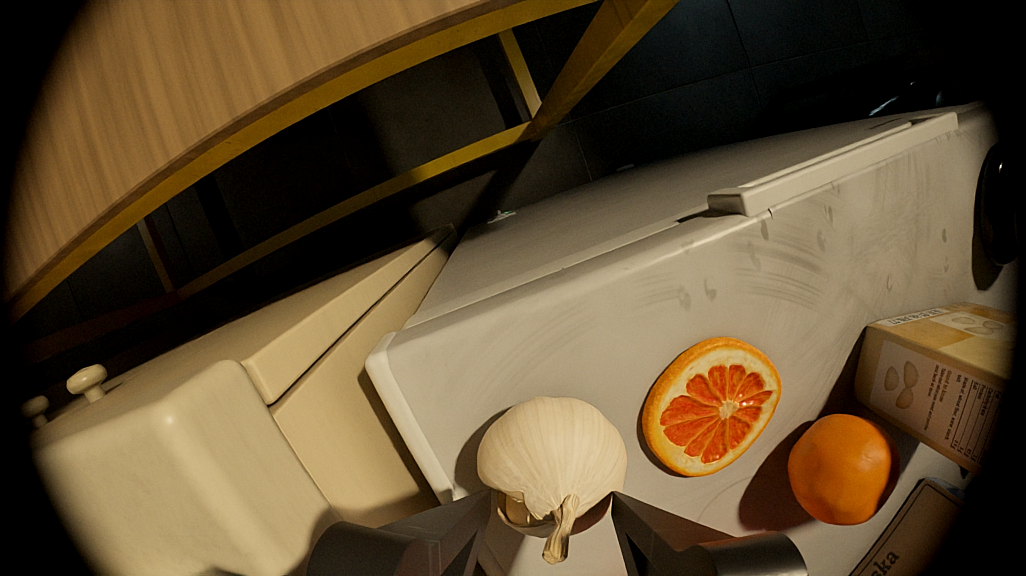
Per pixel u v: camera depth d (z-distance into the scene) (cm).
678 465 16.5
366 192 82.0
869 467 12.9
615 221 27.5
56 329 94.3
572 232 29.7
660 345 15.7
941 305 17.0
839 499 13.3
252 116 17.7
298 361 13.6
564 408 13.6
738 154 41.5
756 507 18.6
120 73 15.6
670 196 29.4
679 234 15.8
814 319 16.2
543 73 91.9
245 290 97.8
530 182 97.6
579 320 15.2
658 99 95.1
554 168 97.3
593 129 95.8
